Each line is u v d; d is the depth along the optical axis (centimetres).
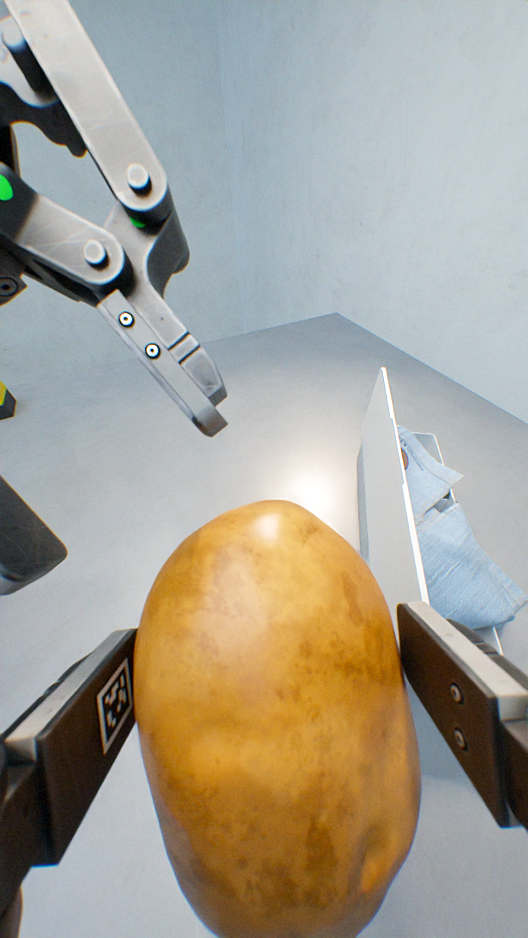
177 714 6.1
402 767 6.8
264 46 105.5
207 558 7.2
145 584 38.8
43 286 160.9
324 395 66.4
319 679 6.2
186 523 44.9
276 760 5.6
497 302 65.4
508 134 55.0
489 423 58.6
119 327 6.9
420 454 42.6
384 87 72.5
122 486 50.1
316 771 5.7
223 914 5.6
